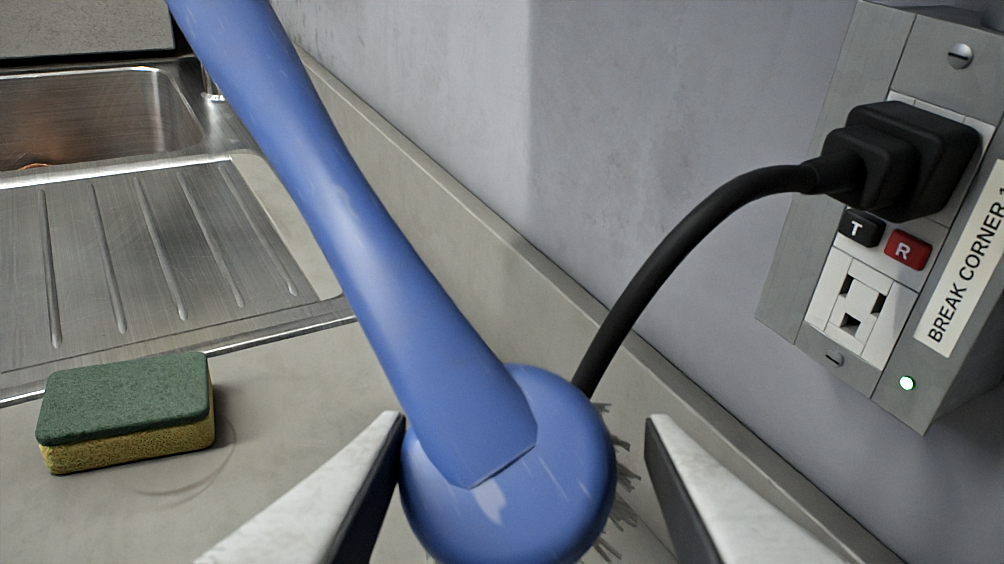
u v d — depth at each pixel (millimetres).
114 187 750
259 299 599
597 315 435
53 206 704
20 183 736
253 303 594
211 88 967
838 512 317
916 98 207
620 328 183
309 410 487
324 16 791
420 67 606
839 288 243
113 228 678
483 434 131
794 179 176
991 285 200
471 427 131
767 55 305
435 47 574
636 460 421
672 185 373
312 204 151
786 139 306
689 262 375
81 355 510
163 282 608
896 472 295
